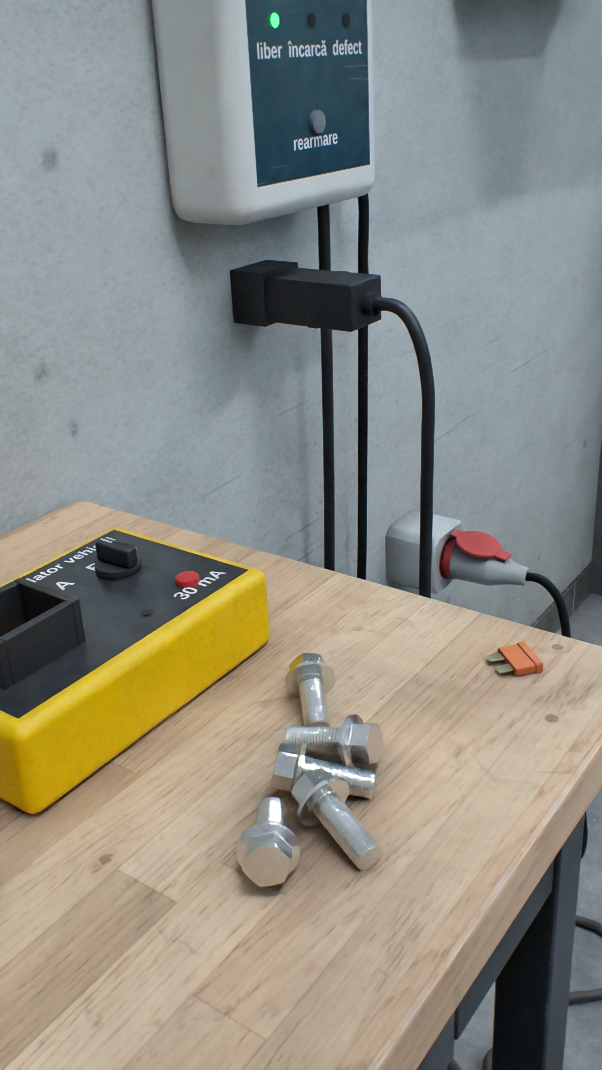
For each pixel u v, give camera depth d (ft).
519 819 1.768
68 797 1.878
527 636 2.314
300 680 2.078
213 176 3.100
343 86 3.370
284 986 1.474
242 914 1.602
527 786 1.846
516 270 5.563
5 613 2.022
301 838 1.750
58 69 2.822
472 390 5.435
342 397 4.387
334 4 3.238
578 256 6.257
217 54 2.931
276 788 1.826
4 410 2.919
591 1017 4.482
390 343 4.622
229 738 2.018
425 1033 1.476
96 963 1.528
